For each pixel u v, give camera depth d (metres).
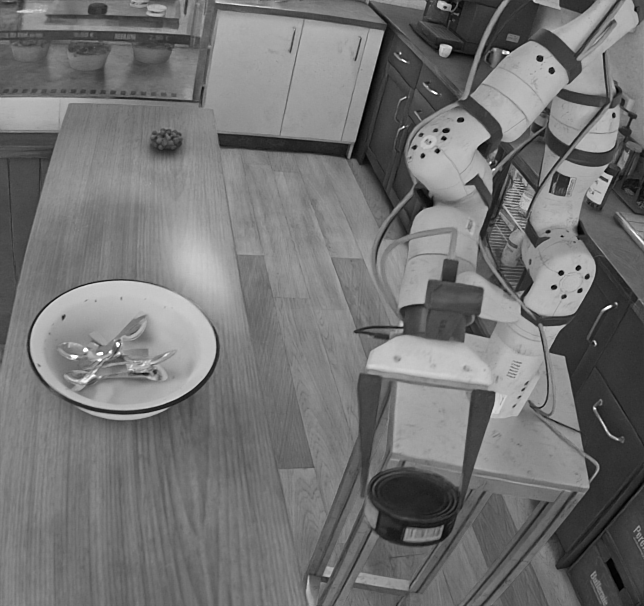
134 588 0.710
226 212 1.371
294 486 2.150
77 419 0.884
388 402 1.317
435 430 1.035
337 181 3.830
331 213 3.535
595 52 0.672
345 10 3.597
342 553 1.212
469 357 0.635
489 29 0.611
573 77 0.683
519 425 1.081
